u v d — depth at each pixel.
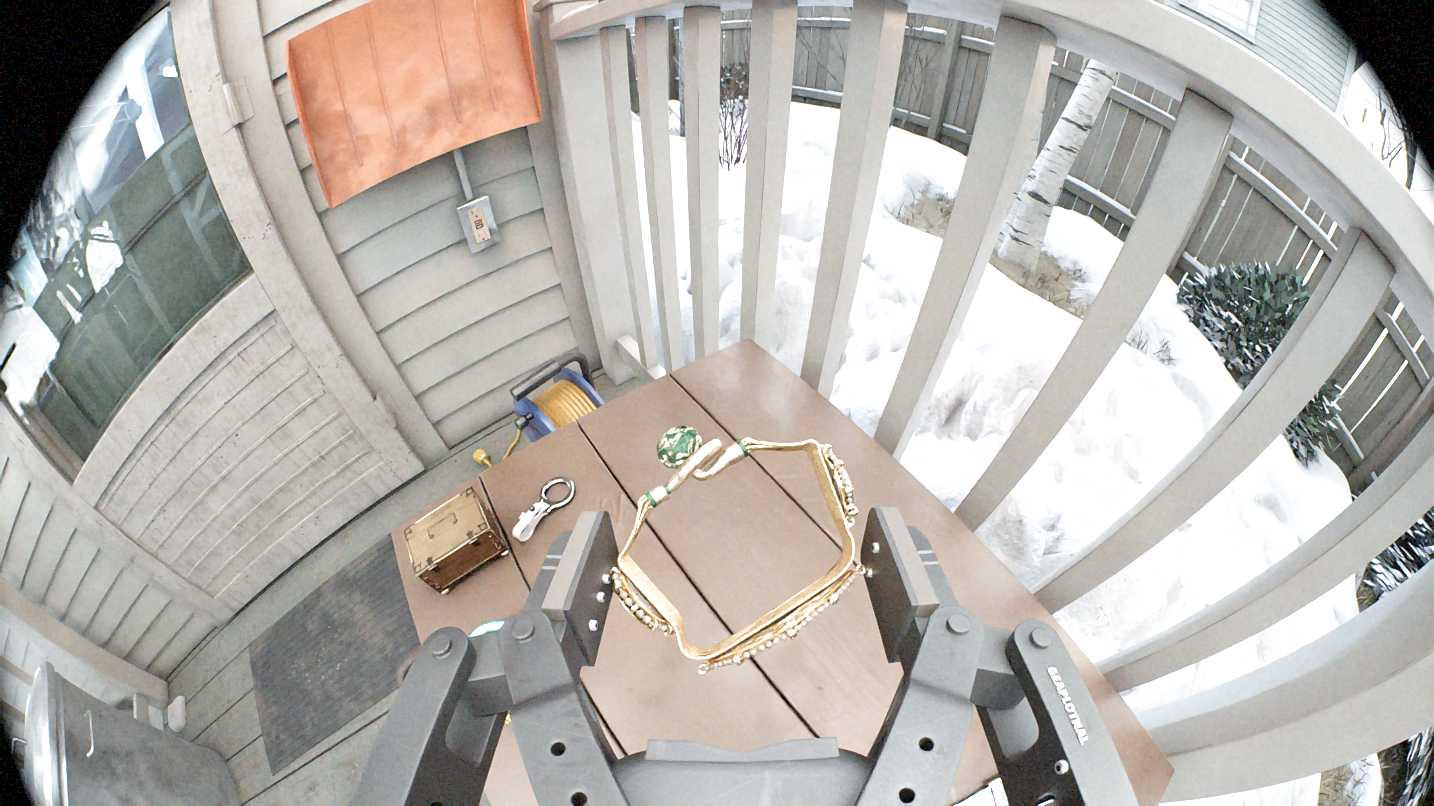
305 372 0.598
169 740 0.303
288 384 0.579
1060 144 1.195
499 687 0.078
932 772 0.051
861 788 0.056
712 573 0.332
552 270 0.917
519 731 0.057
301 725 0.598
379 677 0.702
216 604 0.625
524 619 0.080
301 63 0.187
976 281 0.294
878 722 0.272
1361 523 0.069
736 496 0.371
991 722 0.079
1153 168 1.567
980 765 0.250
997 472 0.357
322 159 0.344
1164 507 0.222
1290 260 0.948
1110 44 0.080
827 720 0.273
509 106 0.498
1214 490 0.179
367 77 0.300
